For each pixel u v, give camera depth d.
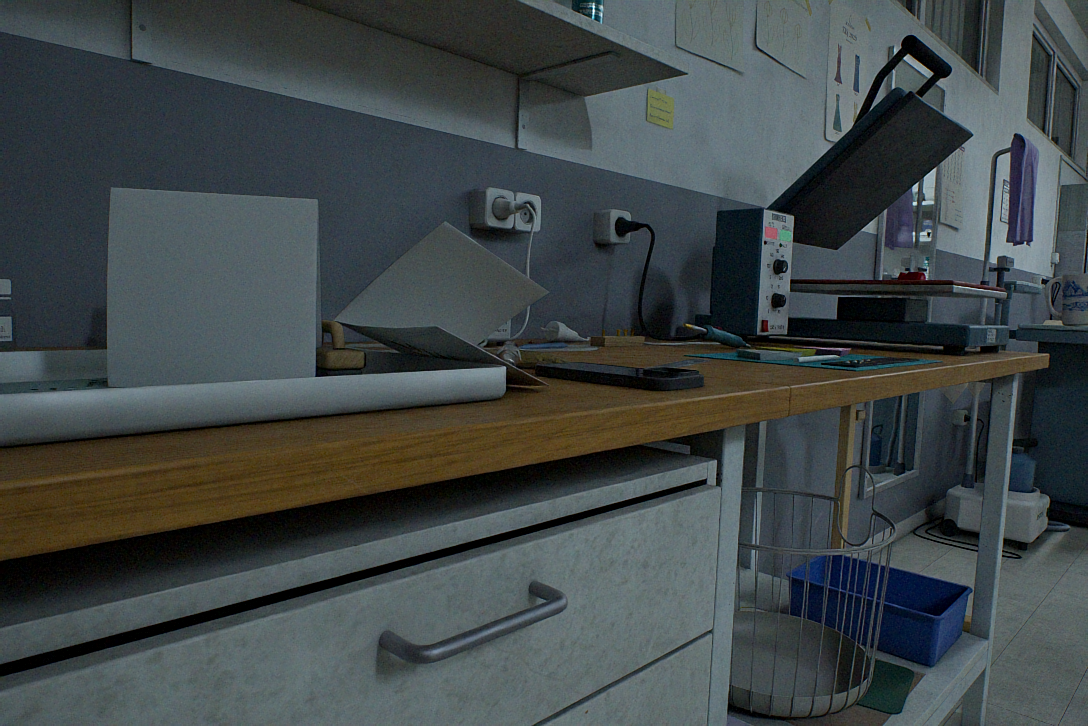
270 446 0.346
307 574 0.407
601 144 1.536
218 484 0.323
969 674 1.508
